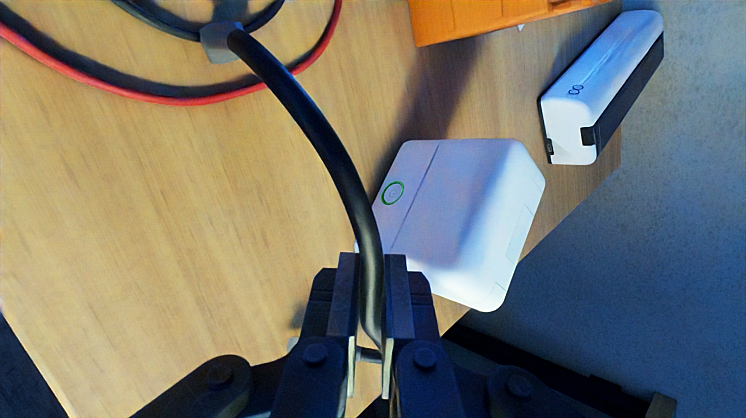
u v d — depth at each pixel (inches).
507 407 2.82
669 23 17.70
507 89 12.16
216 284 6.55
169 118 5.77
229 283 6.71
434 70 9.70
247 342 7.07
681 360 23.15
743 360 20.74
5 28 4.41
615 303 24.82
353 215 4.04
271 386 3.12
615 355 26.26
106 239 5.41
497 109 11.90
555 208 15.74
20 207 4.77
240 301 6.89
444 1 8.11
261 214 6.97
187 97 5.81
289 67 7.00
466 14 7.87
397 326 3.56
